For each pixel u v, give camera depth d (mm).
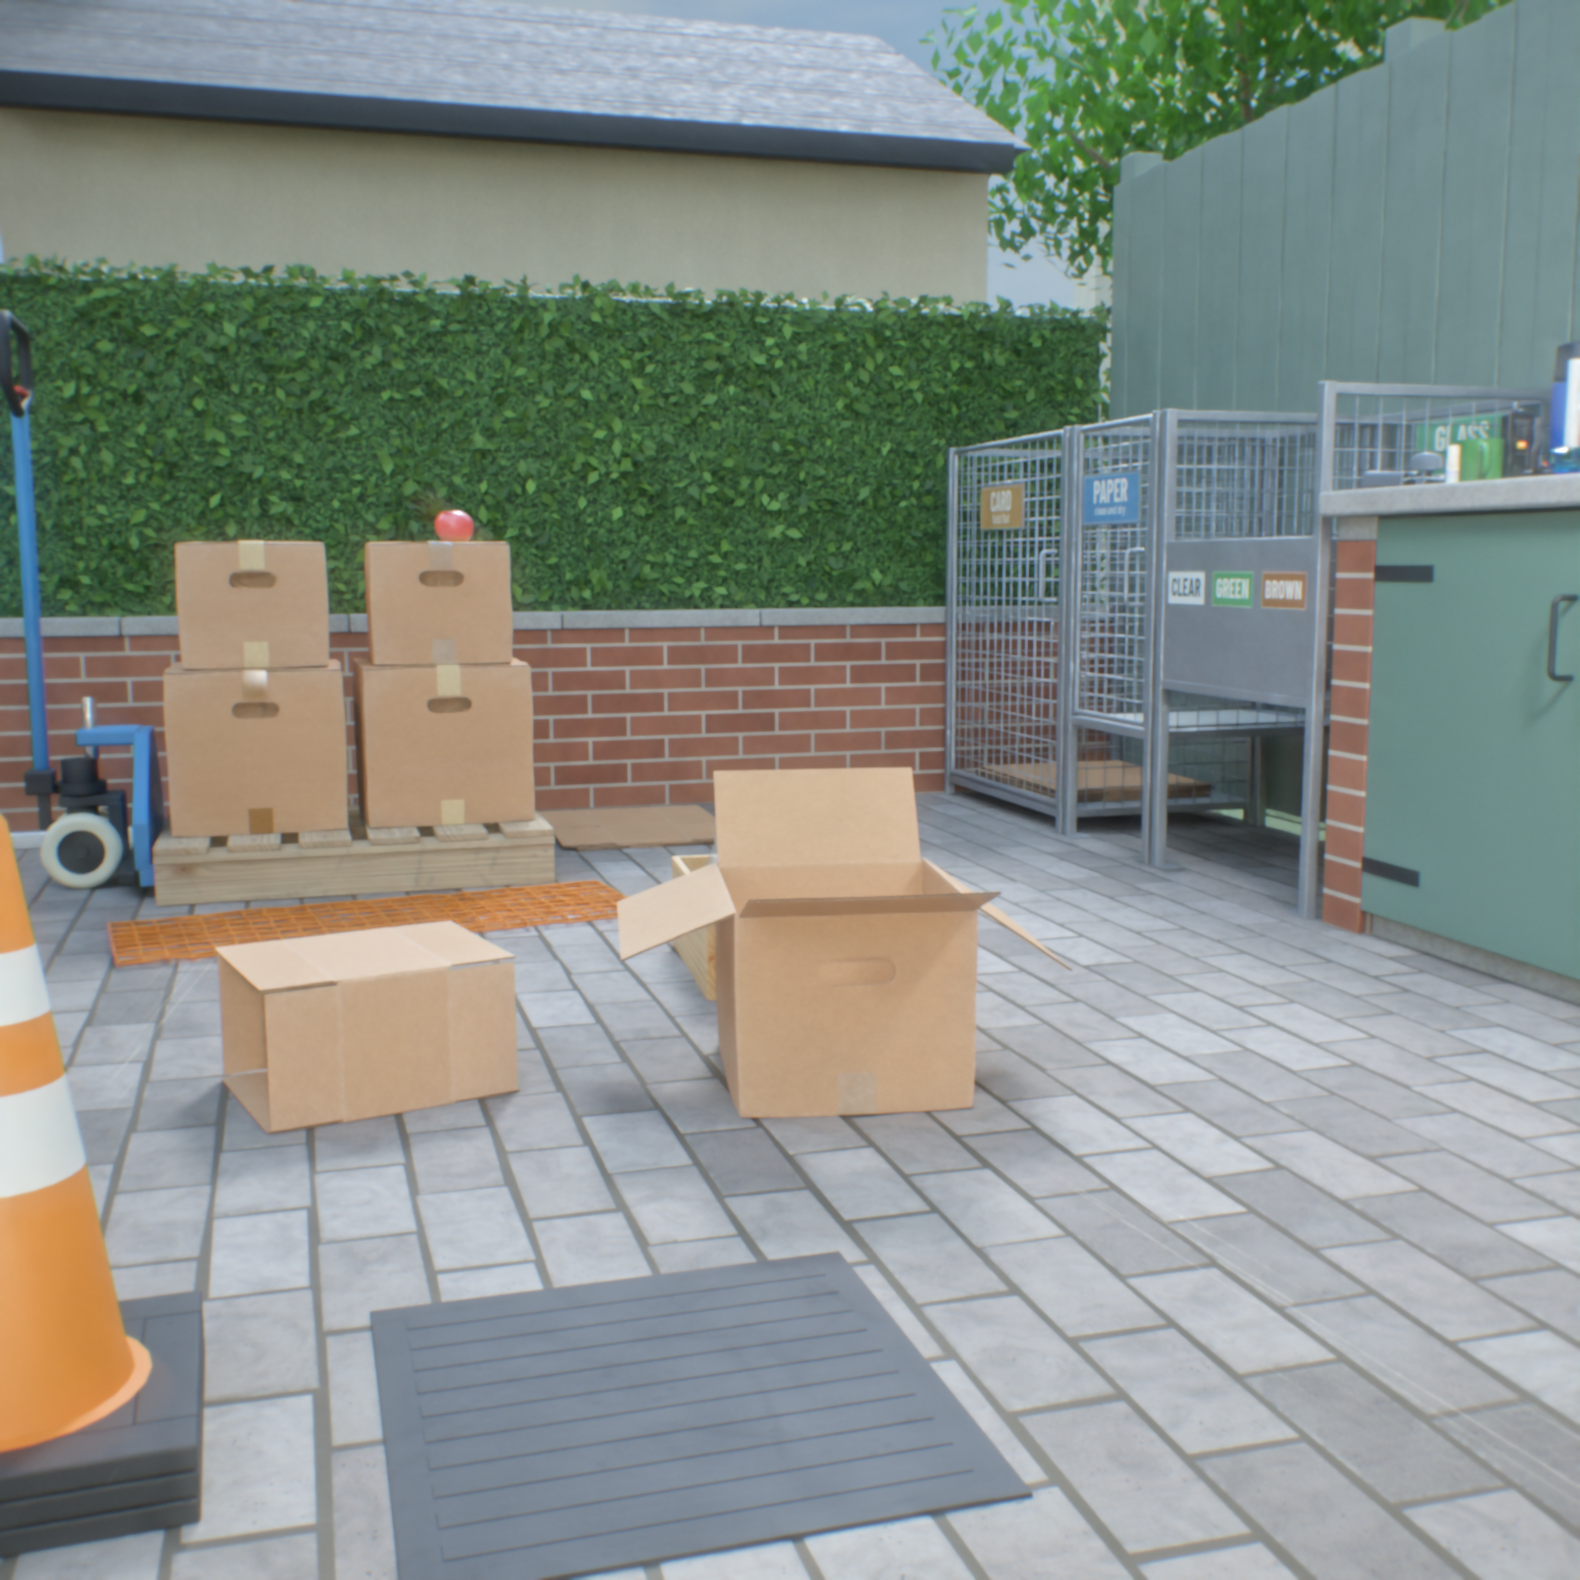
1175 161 4591
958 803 4694
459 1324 1481
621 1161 1891
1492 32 3378
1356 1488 1218
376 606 3485
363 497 4489
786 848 2344
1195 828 4245
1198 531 4558
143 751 3457
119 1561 1136
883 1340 1447
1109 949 2923
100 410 4276
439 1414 1323
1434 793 2795
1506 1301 1528
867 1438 1286
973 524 5002
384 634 3498
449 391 4518
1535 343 3300
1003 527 4397
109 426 4287
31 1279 1188
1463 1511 1188
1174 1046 2333
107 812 3593
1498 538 2621
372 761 3500
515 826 3545
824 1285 1556
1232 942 2962
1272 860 3774
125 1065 2265
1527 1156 1896
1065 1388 1367
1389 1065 2236
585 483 4655
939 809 4586
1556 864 2530
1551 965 2549
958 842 4039
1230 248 4338
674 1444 1278
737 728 4706
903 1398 1347
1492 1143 1938
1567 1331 1466
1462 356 3511
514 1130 1997
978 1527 1173
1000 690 4923
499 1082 2120
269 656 3436
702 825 4210
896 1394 1352
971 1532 1167
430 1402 1344
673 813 4412
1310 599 3087
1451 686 2742
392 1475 1236
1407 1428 1303
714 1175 1848
